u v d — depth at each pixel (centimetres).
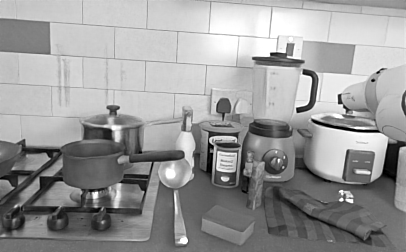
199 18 105.5
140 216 66.9
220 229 61.4
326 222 69.8
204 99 111.0
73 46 104.4
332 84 113.3
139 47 106.0
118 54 105.9
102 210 61.9
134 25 104.5
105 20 103.5
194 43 107.0
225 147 91.1
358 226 64.0
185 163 85.1
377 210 78.5
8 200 69.8
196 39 106.8
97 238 58.2
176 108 110.9
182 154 69.0
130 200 73.7
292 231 64.8
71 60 105.2
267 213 72.6
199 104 111.2
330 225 69.2
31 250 54.3
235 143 90.0
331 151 90.0
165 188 82.8
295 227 66.2
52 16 102.1
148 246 57.6
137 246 57.4
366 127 87.0
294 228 65.9
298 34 108.9
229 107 106.2
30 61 104.3
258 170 73.2
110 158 69.4
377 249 61.7
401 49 112.6
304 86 112.7
